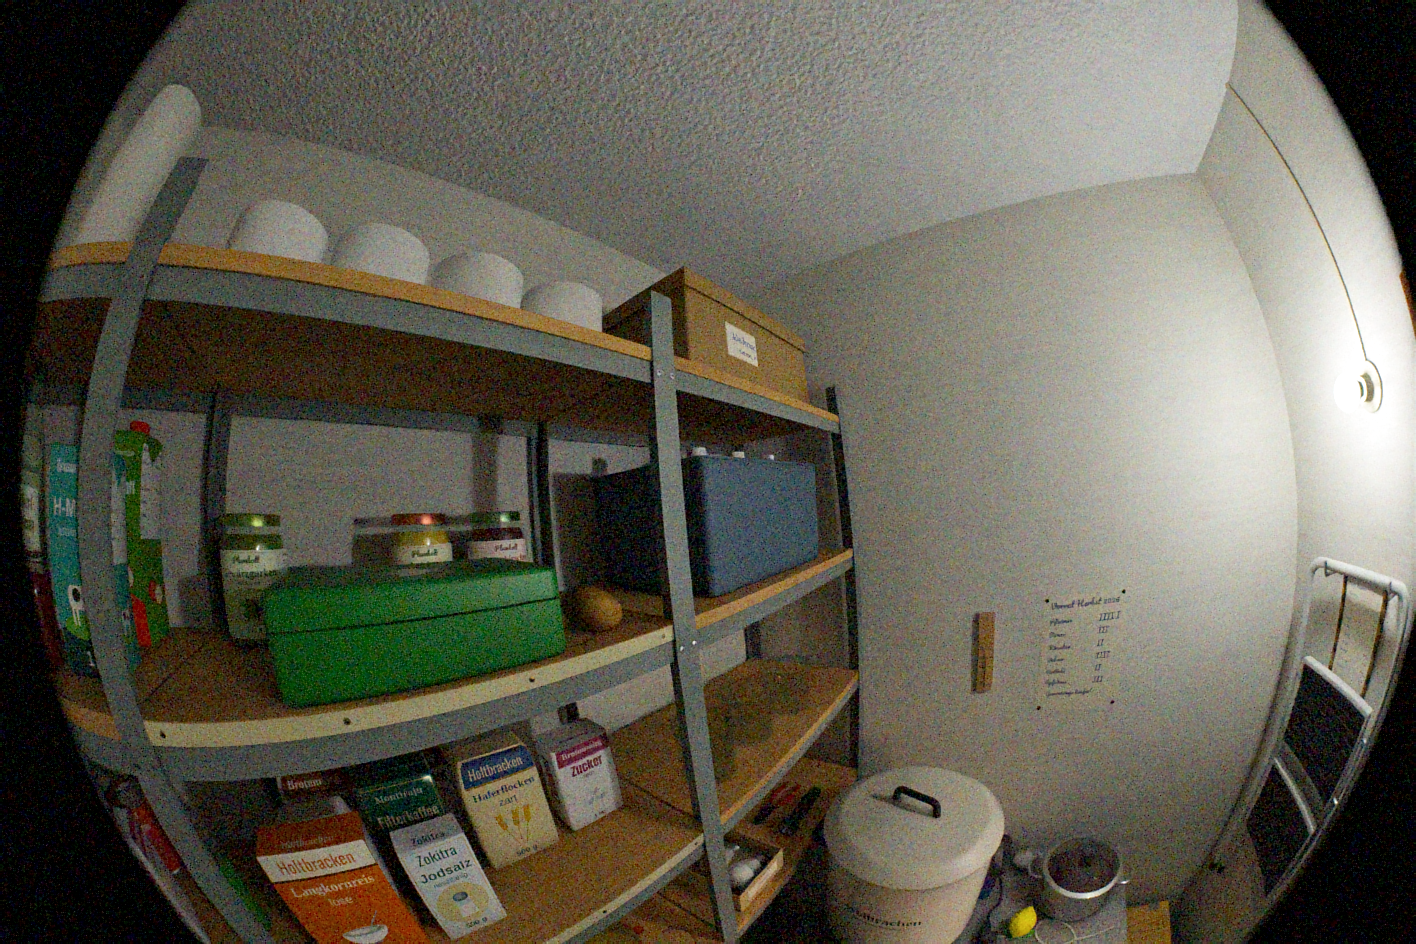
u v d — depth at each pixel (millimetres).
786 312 1081
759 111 504
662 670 812
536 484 640
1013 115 422
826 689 792
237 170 172
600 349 391
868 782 634
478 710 232
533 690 274
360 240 228
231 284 107
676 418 466
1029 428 689
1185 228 383
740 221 819
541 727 558
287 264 142
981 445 758
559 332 349
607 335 398
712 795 404
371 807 190
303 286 157
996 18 242
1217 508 387
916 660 815
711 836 384
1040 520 666
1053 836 484
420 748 185
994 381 739
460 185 537
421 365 343
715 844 386
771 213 794
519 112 424
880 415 911
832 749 921
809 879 892
